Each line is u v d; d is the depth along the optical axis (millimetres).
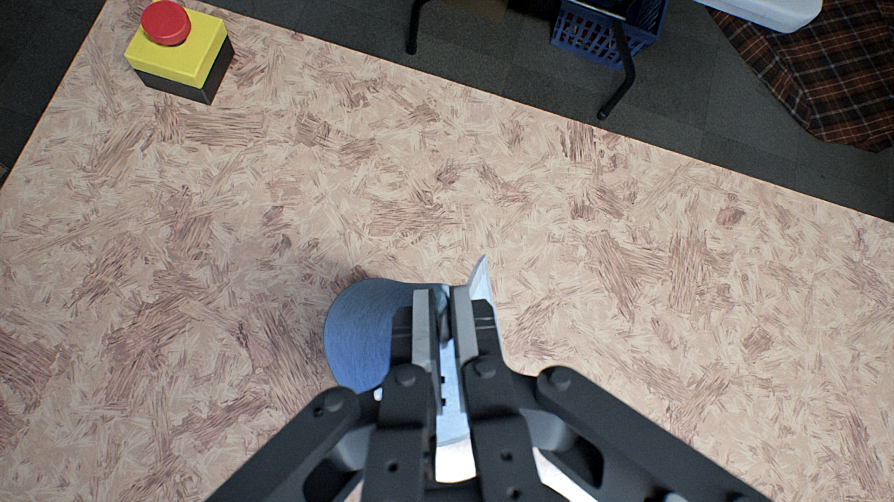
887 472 550
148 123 540
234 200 531
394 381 142
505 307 541
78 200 510
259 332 502
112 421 465
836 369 573
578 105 1584
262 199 535
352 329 353
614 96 1471
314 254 528
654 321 559
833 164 1656
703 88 1663
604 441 121
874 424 562
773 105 1684
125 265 501
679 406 538
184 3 580
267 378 492
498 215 566
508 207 570
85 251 499
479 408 132
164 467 461
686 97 1645
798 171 1631
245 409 482
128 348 482
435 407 153
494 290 544
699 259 585
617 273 567
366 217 545
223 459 469
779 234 607
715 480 110
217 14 582
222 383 486
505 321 537
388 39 1554
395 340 163
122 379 475
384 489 109
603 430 123
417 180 564
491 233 559
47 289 486
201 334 494
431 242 548
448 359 209
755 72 1701
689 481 110
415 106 586
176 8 490
